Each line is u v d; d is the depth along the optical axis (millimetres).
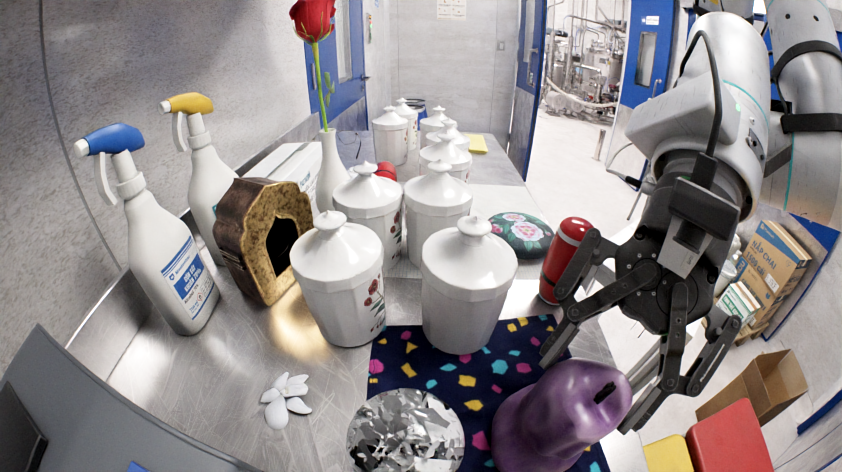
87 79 202
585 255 182
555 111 6025
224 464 98
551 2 6407
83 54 180
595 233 181
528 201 562
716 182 116
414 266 408
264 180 326
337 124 1419
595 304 164
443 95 2984
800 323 548
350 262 247
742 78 95
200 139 320
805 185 80
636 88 2361
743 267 982
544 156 3370
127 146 196
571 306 175
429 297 259
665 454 307
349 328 274
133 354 245
